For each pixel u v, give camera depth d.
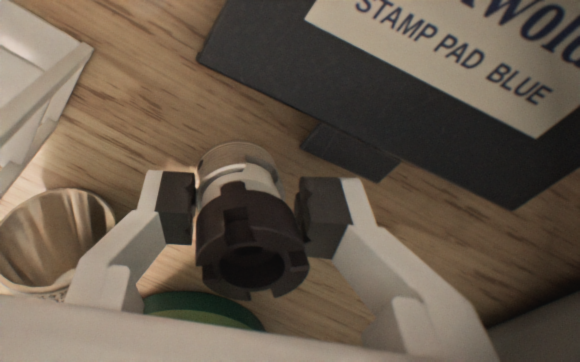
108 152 0.118
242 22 0.077
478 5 0.069
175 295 0.152
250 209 0.079
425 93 0.081
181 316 0.142
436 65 0.077
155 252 0.097
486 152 0.087
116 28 0.094
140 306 0.086
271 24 0.076
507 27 0.071
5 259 0.115
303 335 0.163
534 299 0.131
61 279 0.146
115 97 0.106
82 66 0.100
